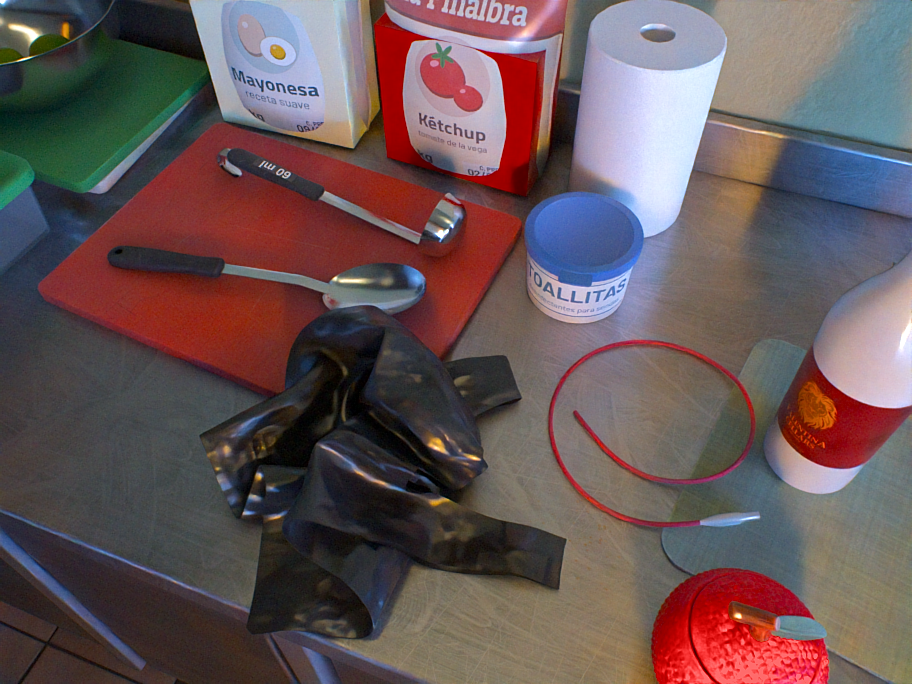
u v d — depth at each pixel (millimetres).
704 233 830
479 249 797
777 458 632
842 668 555
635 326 751
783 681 463
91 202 869
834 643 561
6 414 695
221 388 710
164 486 649
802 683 465
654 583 595
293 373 682
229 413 694
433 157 870
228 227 820
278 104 894
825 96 801
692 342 739
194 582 598
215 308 750
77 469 660
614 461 660
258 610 579
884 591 585
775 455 634
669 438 674
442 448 593
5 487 650
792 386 596
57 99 878
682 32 706
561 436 676
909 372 497
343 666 718
